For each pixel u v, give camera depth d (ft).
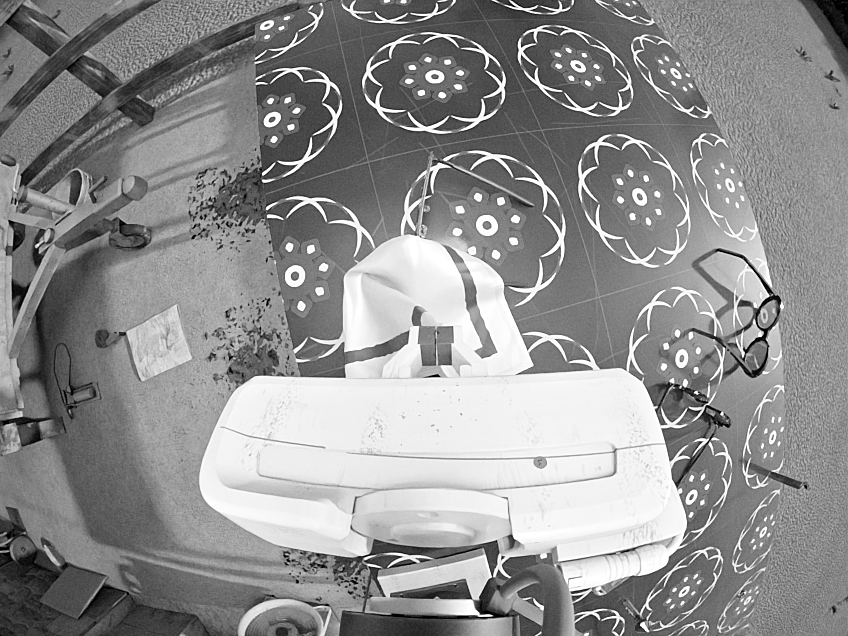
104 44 3.868
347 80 1.189
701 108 1.242
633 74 1.234
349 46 1.199
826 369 3.941
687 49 4.146
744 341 1.187
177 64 2.971
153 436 3.575
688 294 1.186
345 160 1.172
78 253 3.646
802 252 4.022
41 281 2.144
